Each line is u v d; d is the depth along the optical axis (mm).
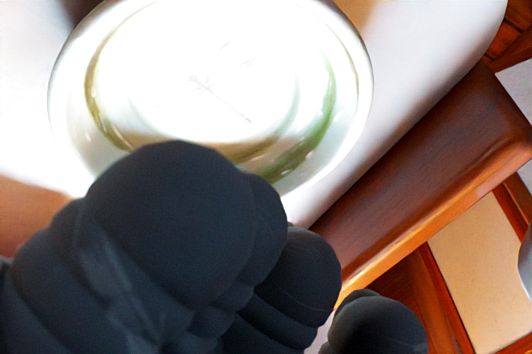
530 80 1219
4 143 170
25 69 149
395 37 164
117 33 131
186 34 139
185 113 162
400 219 195
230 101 161
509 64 1266
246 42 145
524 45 1349
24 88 154
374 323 68
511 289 1208
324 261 63
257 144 177
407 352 66
